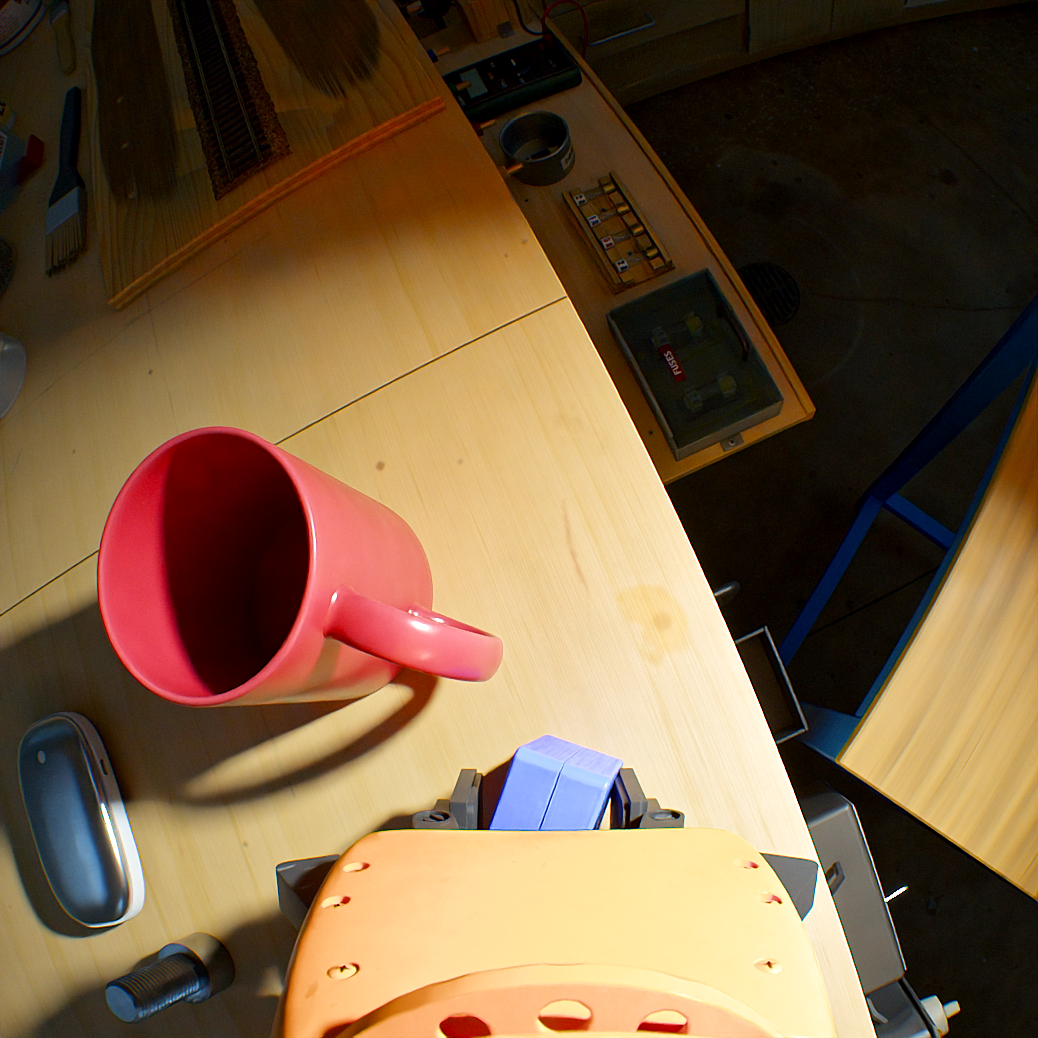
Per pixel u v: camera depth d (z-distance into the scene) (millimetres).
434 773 277
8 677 340
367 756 284
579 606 274
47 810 292
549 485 284
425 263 313
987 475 411
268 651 298
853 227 1305
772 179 1362
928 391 1225
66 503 344
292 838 286
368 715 287
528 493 285
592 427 283
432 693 282
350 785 284
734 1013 76
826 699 1195
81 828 285
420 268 313
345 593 207
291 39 349
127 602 223
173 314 345
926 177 1278
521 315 298
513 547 283
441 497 293
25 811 325
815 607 1101
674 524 270
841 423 1260
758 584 1257
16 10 443
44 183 405
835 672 1199
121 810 296
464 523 289
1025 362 533
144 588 234
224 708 303
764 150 1375
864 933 343
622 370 596
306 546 300
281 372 321
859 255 1294
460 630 211
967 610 373
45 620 337
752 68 1413
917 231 1269
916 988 1048
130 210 354
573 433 285
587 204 610
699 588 264
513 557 283
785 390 561
